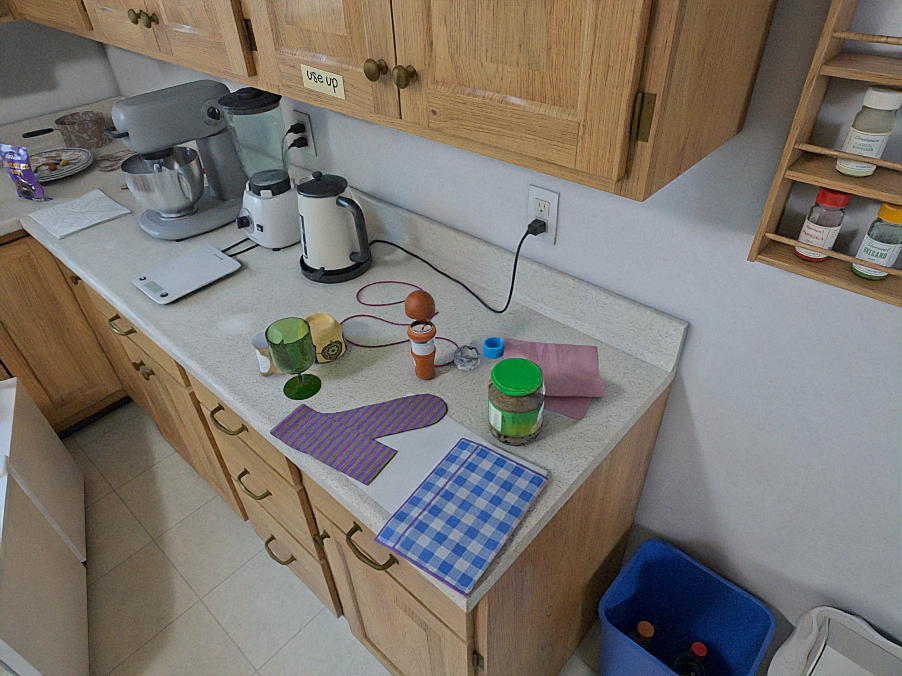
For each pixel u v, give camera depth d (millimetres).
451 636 987
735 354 1051
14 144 2192
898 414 908
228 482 1691
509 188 1224
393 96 857
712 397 1131
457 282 1397
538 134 717
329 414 1065
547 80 676
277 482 1286
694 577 1360
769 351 1003
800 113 726
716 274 1001
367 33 831
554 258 1233
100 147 2224
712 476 1230
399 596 1080
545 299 1281
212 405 1350
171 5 1162
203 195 1762
